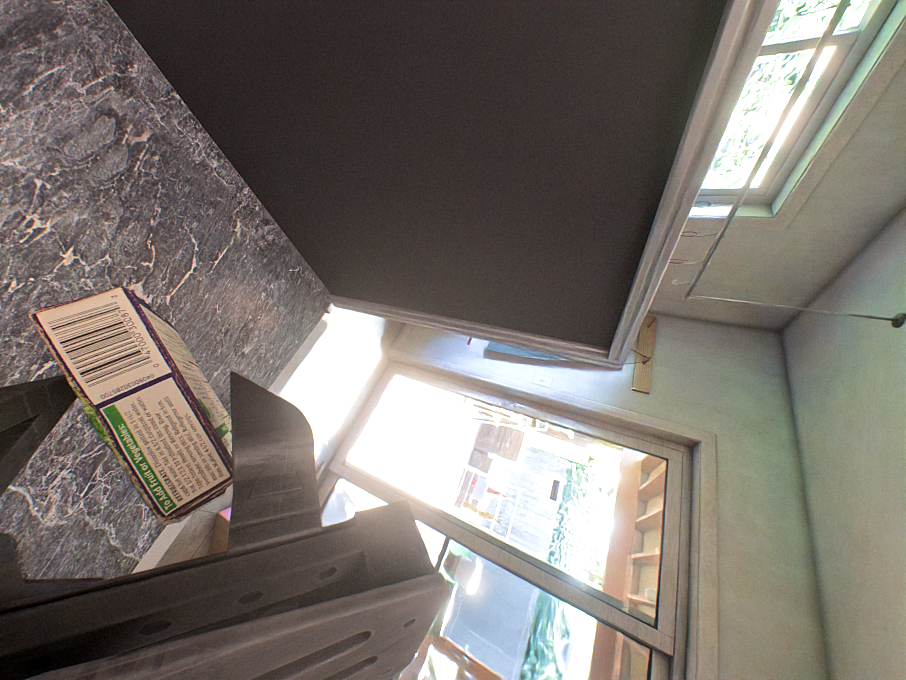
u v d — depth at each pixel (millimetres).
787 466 1414
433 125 277
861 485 1097
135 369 109
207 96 360
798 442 1451
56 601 52
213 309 465
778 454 1450
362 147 328
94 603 51
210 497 115
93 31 309
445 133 279
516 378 2047
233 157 431
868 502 1057
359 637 60
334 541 70
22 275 302
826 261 1424
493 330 496
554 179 271
